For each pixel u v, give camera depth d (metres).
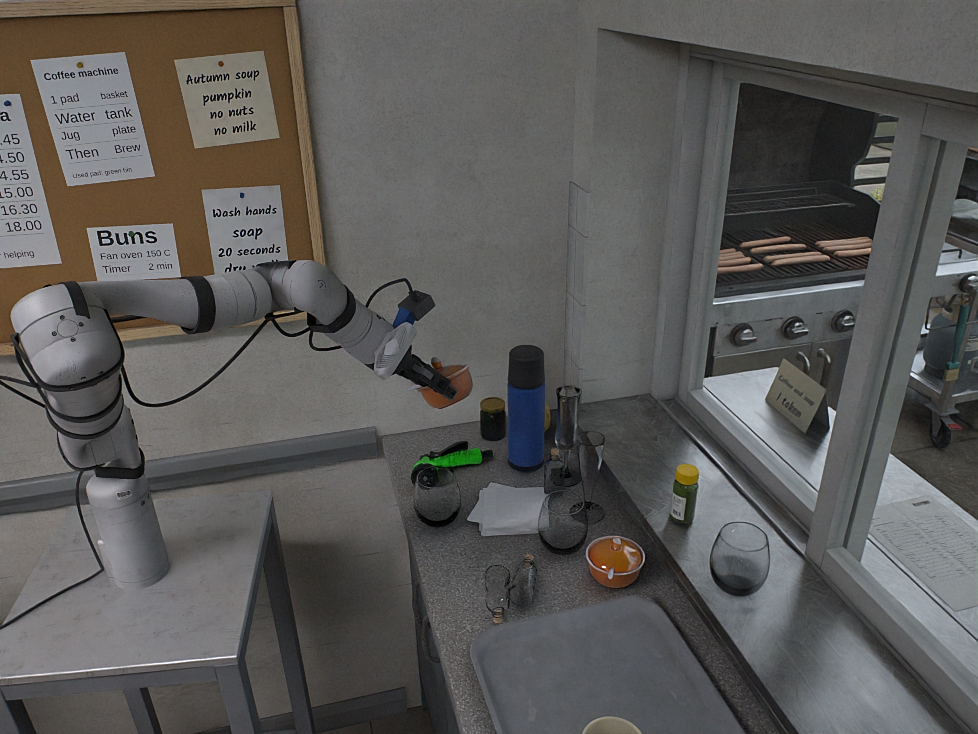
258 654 1.951
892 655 1.093
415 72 1.436
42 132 1.310
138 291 0.901
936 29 0.685
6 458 1.555
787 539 1.315
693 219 1.563
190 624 1.243
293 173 1.449
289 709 2.062
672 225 1.563
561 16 1.460
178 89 1.336
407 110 1.462
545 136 1.555
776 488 1.415
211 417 1.633
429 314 1.661
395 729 2.118
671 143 1.521
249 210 1.456
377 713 2.136
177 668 1.181
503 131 1.528
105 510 1.237
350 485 1.799
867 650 1.103
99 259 1.424
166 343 1.538
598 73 1.425
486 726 1.078
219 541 1.424
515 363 1.513
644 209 1.573
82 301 0.832
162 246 1.443
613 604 1.255
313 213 1.482
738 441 1.522
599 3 1.365
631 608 1.260
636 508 1.411
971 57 0.655
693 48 1.393
